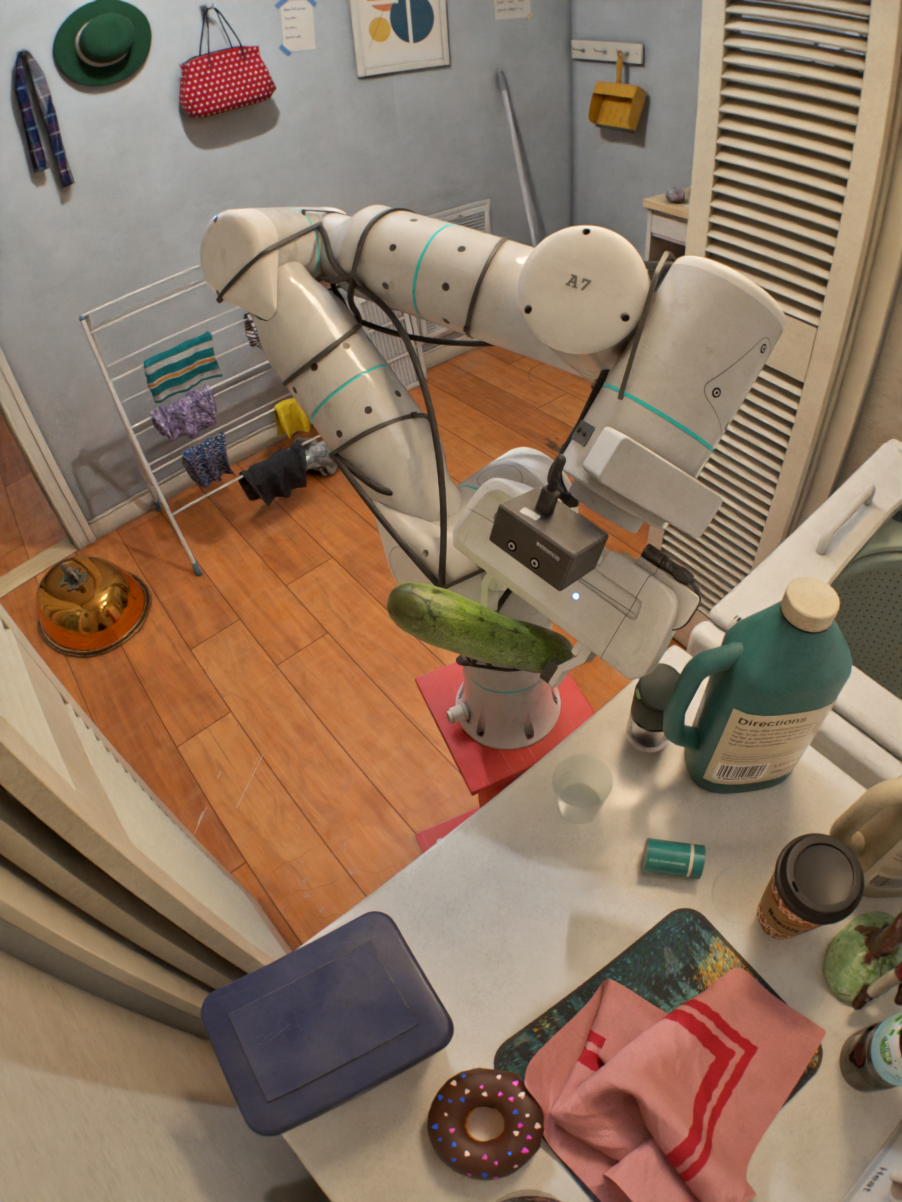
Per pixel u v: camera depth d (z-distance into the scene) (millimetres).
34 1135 319
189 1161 492
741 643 564
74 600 2044
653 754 731
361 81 2133
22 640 746
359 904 638
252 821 1669
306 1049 454
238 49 1700
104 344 2116
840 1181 410
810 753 712
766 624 547
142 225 1965
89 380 2149
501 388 3017
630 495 450
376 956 505
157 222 1993
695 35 2122
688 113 2386
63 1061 435
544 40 2470
